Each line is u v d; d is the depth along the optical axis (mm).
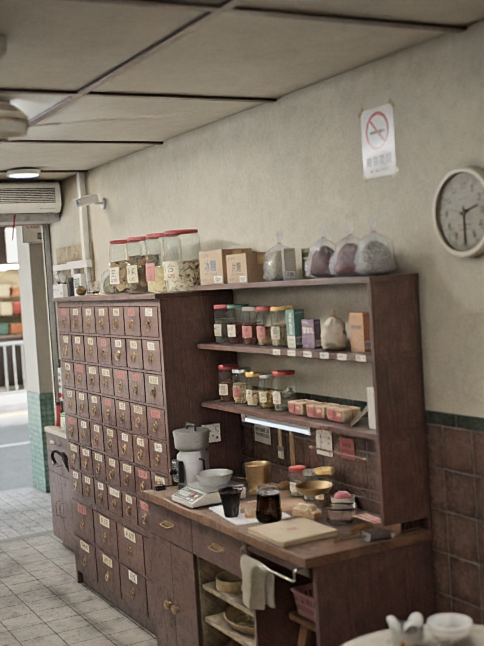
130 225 5814
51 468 6776
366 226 3730
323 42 3257
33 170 6049
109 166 6039
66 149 5372
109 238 6135
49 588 5896
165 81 3725
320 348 3866
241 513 3925
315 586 3290
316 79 3872
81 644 4936
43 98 3904
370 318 3387
